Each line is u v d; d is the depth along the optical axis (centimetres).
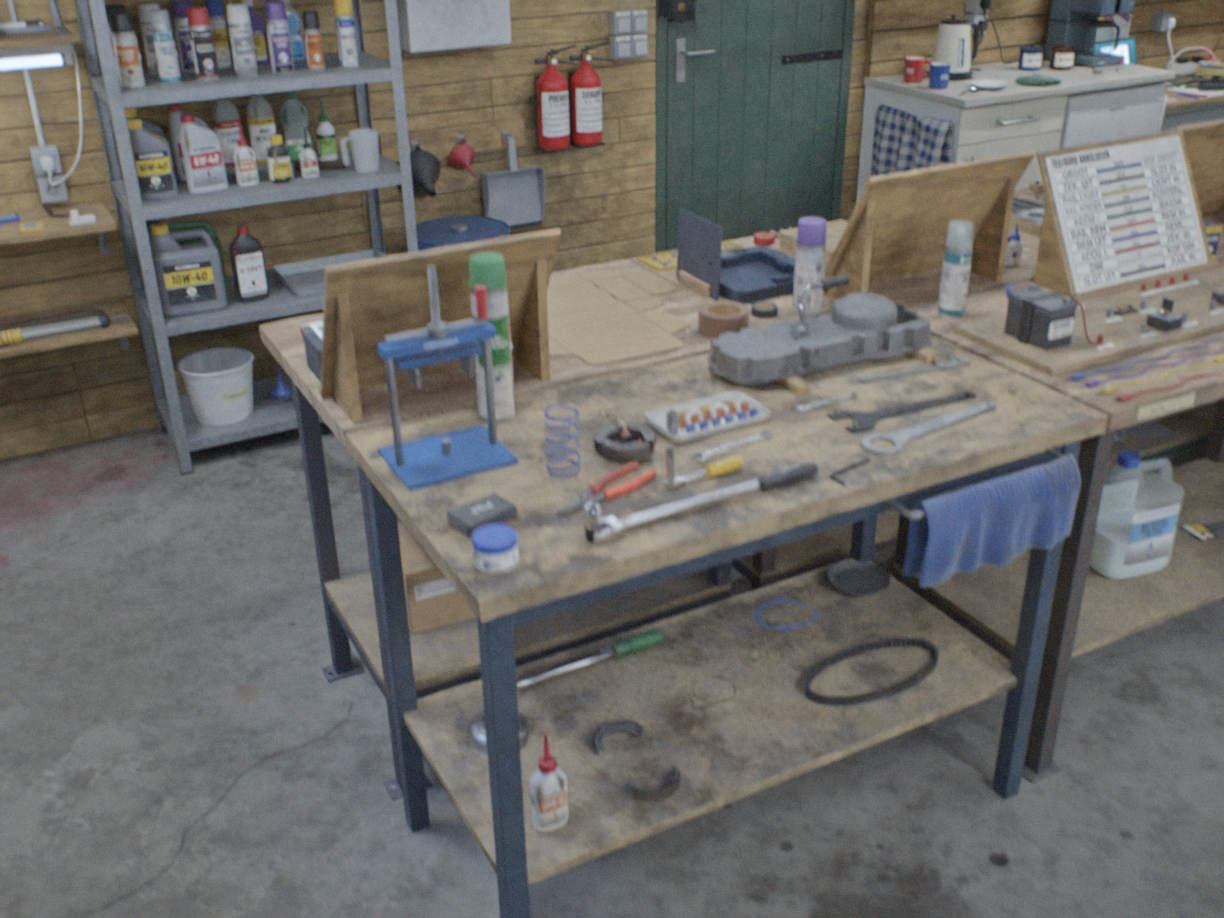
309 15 361.8
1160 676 289.8
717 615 262.5
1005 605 269.9
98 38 329.8
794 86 490.5
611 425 206.8
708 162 485.4
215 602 324.0
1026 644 236.8
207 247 372.6
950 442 205.0
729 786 215.2
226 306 381.3
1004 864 237.8
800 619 260.7
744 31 469.8
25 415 399.1
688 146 478.1
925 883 233.8
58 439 407.1
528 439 208.4
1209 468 326.2
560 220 464.1
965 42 487.7
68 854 243.8
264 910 230.2
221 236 406.3
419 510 186.9
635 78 455.6
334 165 389.6
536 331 227.4
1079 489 208.8
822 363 229.3
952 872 236.1
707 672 244.6
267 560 342.6
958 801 253.4
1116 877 234.4
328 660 300.3
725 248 300.0
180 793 259.0
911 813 250.5
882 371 232.5
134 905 231.8
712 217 496.7
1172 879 233.7
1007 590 275.2
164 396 418.4
